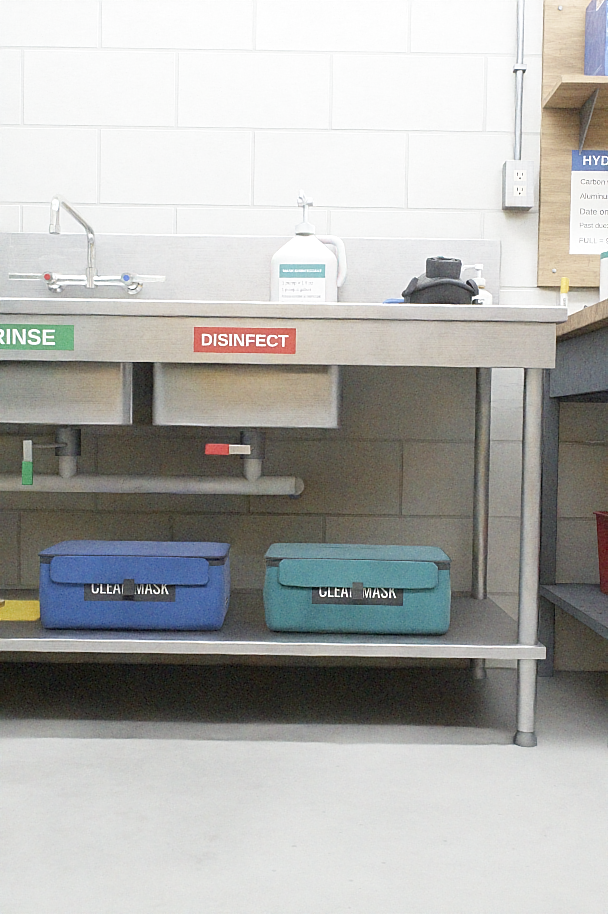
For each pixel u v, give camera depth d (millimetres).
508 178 2429
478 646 1876
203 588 1952
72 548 2028
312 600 1952
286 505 2499
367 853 1399
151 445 2494
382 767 1761
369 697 2226
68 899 1249
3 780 1666
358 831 1476
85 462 2496
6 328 1838
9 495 2499
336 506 2499
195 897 1260
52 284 2400
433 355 1839
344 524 2500
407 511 2499
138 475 2201
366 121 2470
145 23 2463
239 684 2322
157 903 1242
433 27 2462
